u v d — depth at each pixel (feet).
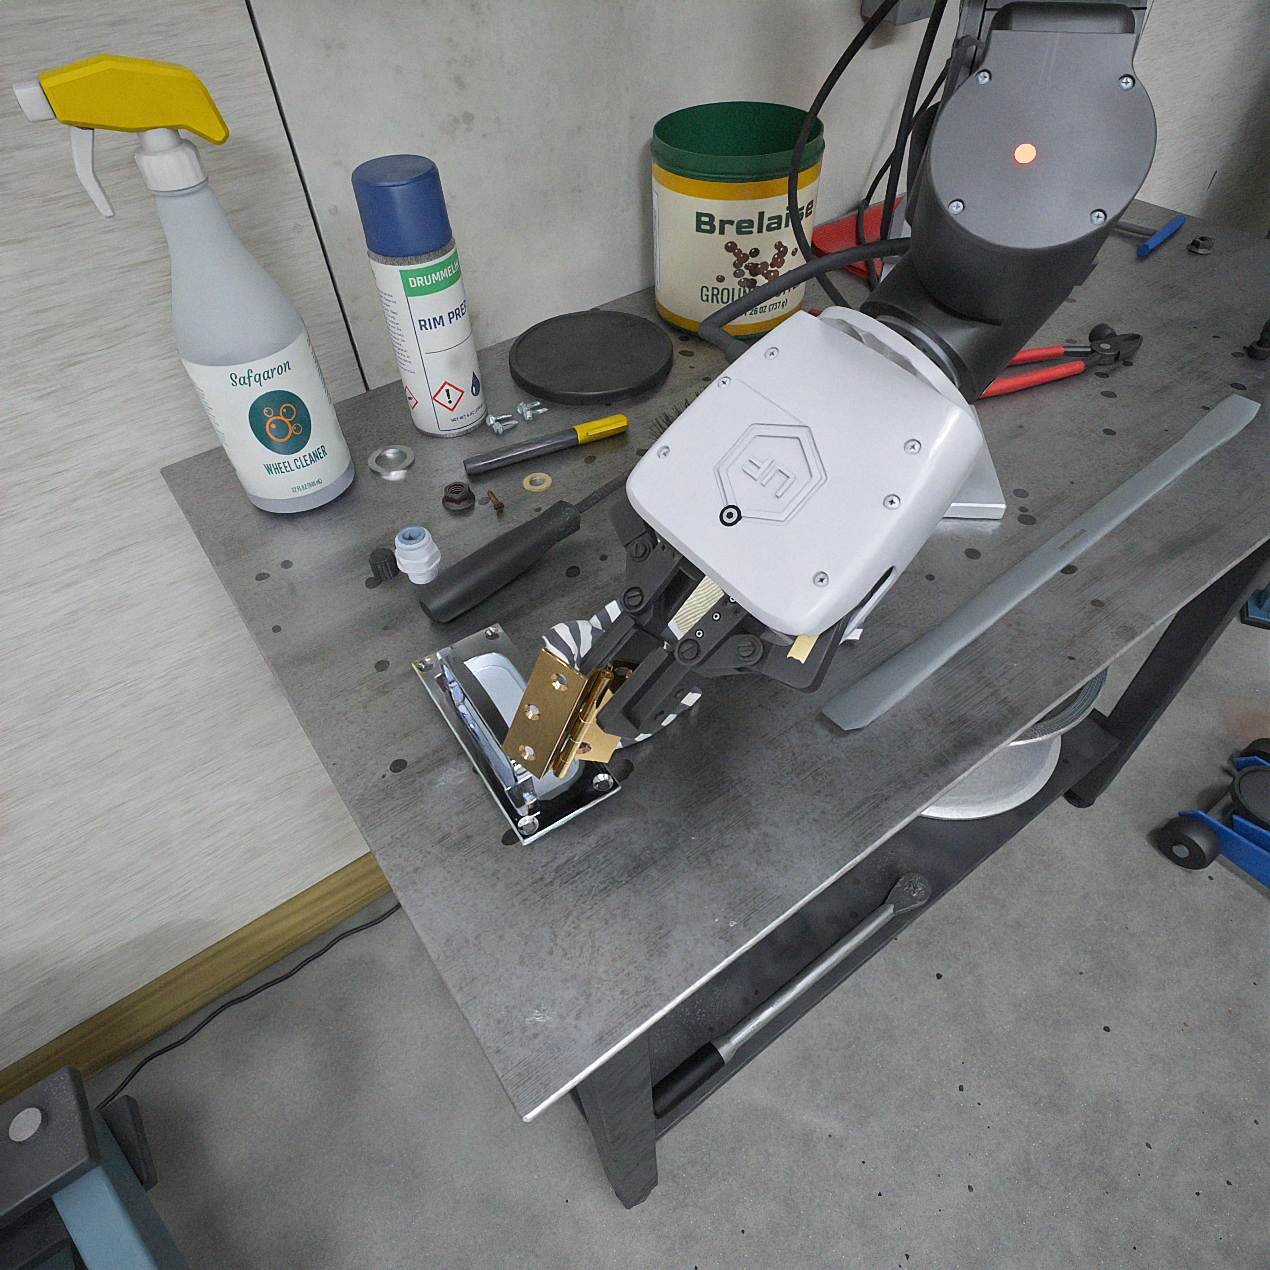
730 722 1.601
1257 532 1.907
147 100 1.494
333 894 4.094
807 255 1.961
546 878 1.397
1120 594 1.791
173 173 1.569
